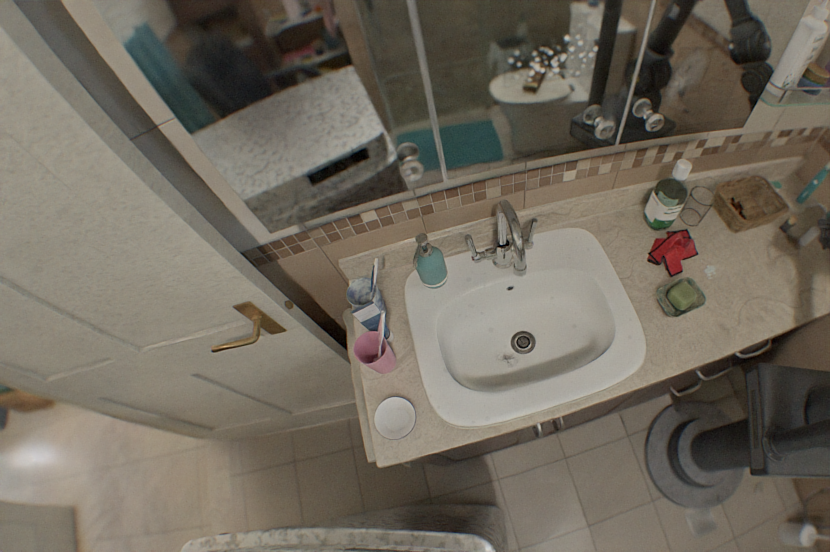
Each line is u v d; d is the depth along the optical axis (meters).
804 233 0.941
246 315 0.697
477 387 0.900
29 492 1.432
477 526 0.772
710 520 1.358
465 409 0.756
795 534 1.204
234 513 1.445
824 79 0.569
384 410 0.769
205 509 1.449
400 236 0.867
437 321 0.851
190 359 0.803
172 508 1.445
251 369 0.970
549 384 0.770
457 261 0.911
